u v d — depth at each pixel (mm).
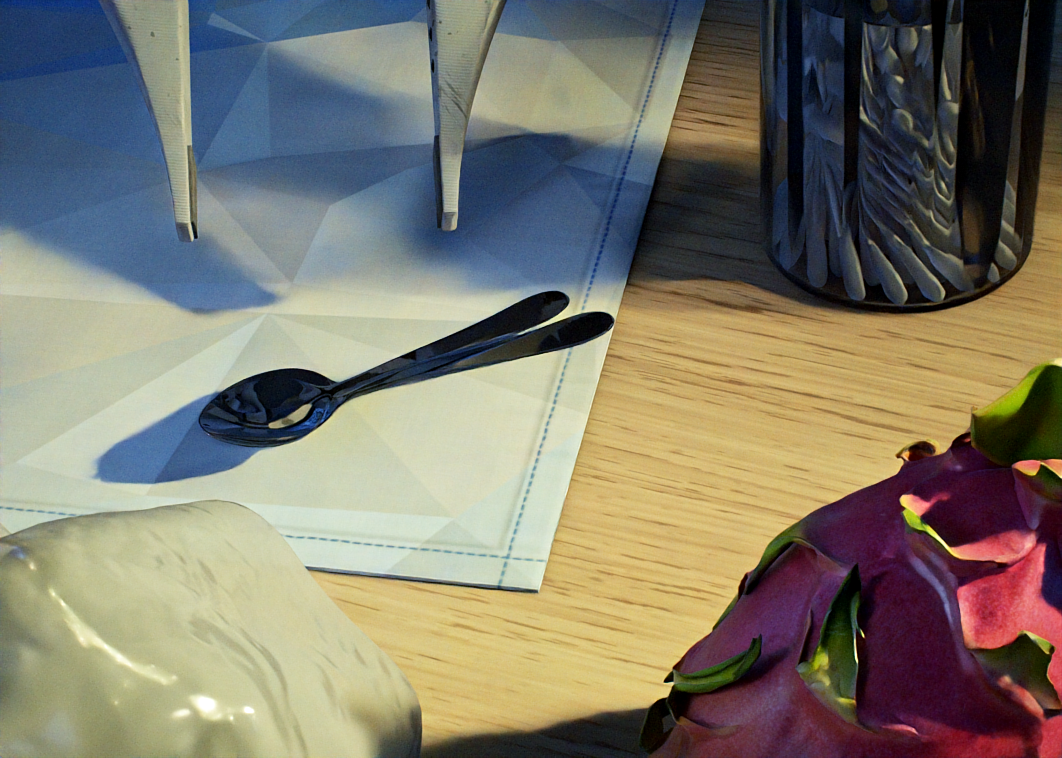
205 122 647
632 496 501
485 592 480
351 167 621
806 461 506
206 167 627
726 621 391
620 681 456
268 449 523
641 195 598
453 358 542
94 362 557
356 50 675
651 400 529
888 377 529
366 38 680
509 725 448
